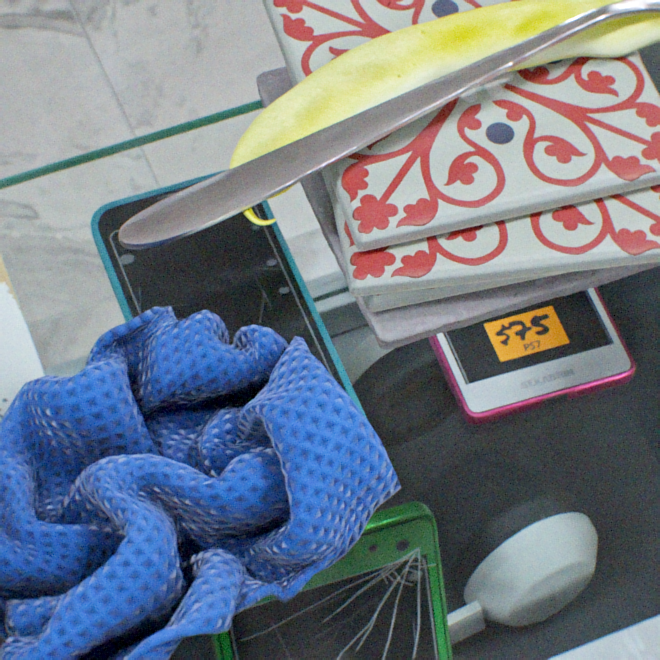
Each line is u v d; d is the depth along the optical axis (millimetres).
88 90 1804
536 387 784
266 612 592
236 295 806
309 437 438
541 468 1073
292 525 434
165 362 473
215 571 434
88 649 433
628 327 1128
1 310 756
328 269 1693
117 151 864
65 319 1657
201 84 1811
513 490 1065
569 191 493
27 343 747
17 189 1736
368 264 487
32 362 742
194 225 475
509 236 493
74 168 1751
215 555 440
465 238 492
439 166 495
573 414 1094
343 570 593
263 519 447
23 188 1737
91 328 1653
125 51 1832
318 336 796
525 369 789
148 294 805
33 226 1713
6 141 1767
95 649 442
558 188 492
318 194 519
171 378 472
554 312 805
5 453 462
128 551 431
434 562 603
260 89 540
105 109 1791
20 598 450
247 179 482
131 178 1746
